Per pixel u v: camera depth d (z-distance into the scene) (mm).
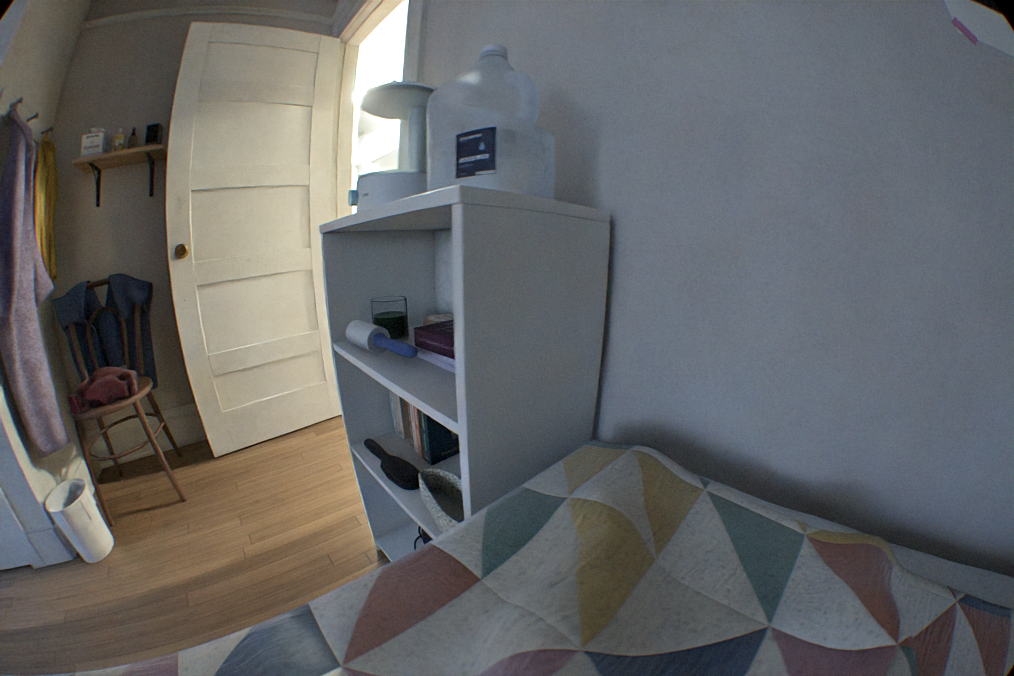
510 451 443
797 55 239
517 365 414
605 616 177
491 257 347
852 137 232
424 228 730
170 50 714
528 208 369
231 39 797
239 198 1117
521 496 364
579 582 201
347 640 176
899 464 248
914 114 149
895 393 255
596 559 223
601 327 544
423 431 717
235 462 1217
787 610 172
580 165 536
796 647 136
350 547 899
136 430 1054
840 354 312
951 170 134
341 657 162
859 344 290
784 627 158
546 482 387
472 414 378
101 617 316
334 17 1193
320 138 1300
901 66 130
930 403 213
